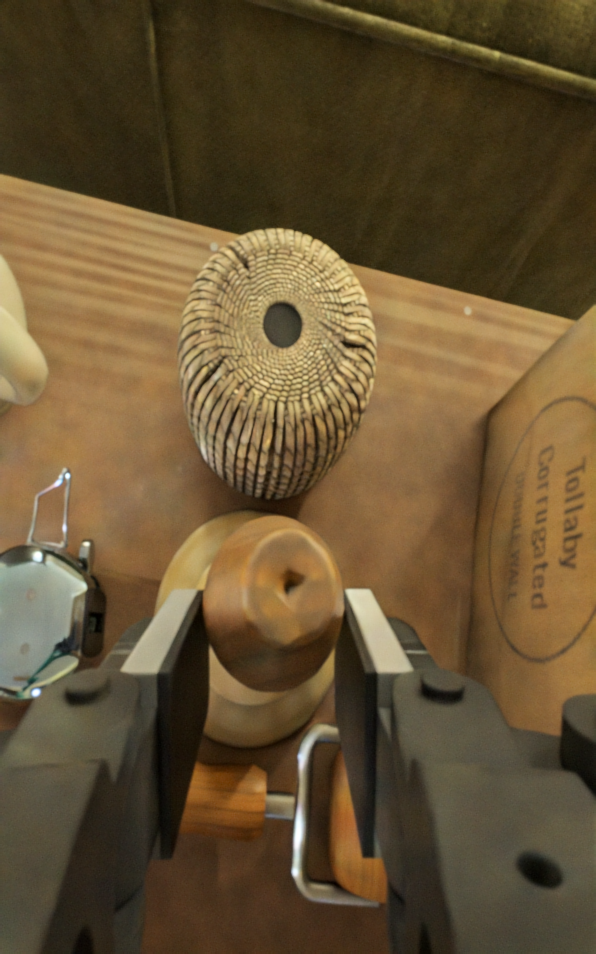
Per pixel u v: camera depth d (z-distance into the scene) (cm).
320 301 17.0
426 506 23.7
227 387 16.2
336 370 16.7
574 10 24.0
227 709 18.9
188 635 8.1
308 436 16.5
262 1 23.8
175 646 7.4
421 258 36.8
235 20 25.4
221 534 21.0
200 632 9.3
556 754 5.8
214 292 16.7
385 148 30.0
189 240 24.9
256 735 20.1
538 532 18.1
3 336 14.9
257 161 32.2
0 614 16.8
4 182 24.4
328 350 16.7
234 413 16.3
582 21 24.1
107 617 21.2
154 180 35.3
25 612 16.9
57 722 5.3
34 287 23.6
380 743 6.5
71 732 5.1
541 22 24.2
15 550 17.6
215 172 33.6
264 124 29.9
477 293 39.1
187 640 8.0
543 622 16.9
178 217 38.0
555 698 15.7
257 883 19.9
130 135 32.4
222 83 28.3
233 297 16.7
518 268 36.1
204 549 20.7
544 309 39.5
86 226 24.4
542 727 16.1
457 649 22.5
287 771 20.8
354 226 35.4
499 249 34.9
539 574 17.6
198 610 9.0
